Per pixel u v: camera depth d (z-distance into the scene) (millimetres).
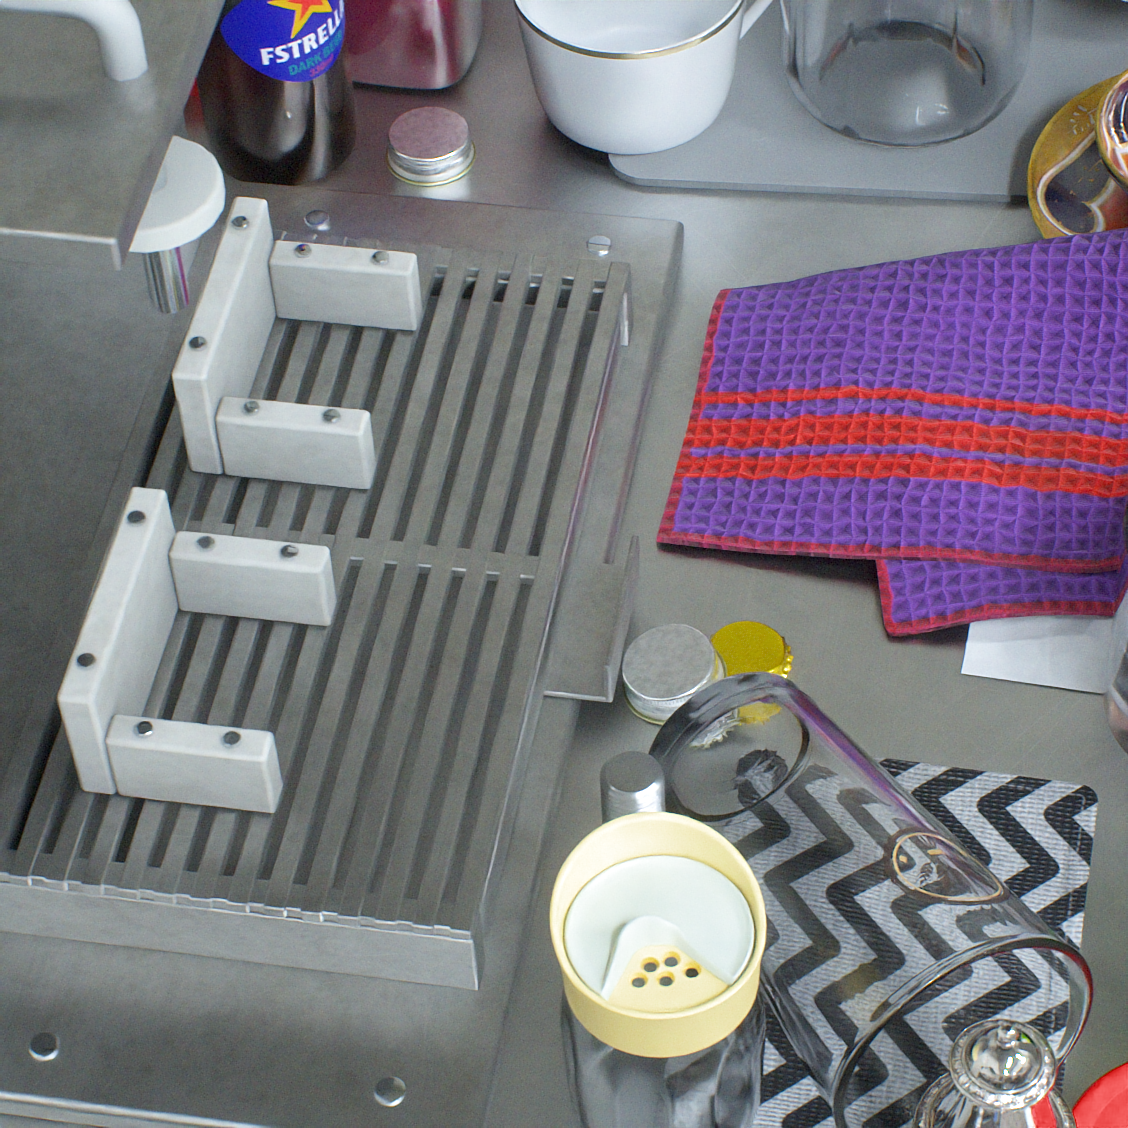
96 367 1196
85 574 1086
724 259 1238
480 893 995
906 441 1145
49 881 1004
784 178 1260
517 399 1131
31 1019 1010
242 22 1204
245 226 1121
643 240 1229
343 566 1084
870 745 1082
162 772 1009
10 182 813
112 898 1005
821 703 1095
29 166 817
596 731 1091
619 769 999
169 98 833
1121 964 1021
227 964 1020
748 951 913
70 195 809
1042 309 1172
